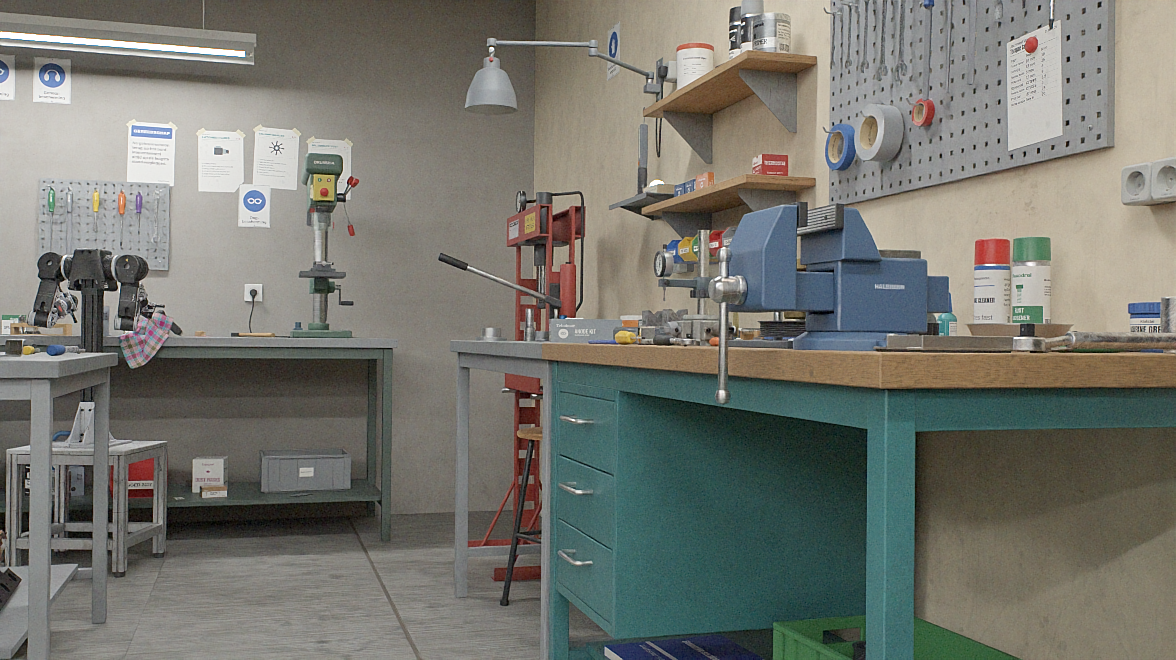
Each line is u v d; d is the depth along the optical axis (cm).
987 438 219.8
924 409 125.5
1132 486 183.3
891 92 251.5
